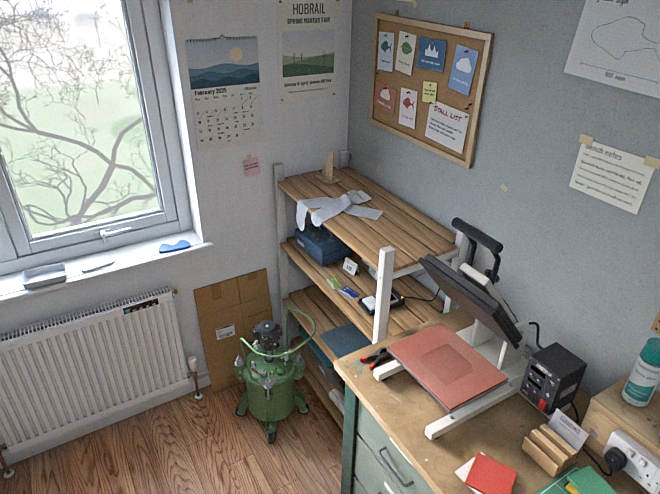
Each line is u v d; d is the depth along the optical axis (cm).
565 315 164.5
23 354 206.8
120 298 224.5
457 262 193.9
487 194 180.2
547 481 135.8
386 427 151.1
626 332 147.4
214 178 224.7
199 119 208.0
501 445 145.0
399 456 157.5
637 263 139.1
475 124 174.4
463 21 169.6
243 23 200.2
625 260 141.8
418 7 186.1
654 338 131.0
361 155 245.4
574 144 146.0
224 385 275.7
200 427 255.6
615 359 152.9
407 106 204.4
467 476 135.2
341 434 253.2
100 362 226.9
